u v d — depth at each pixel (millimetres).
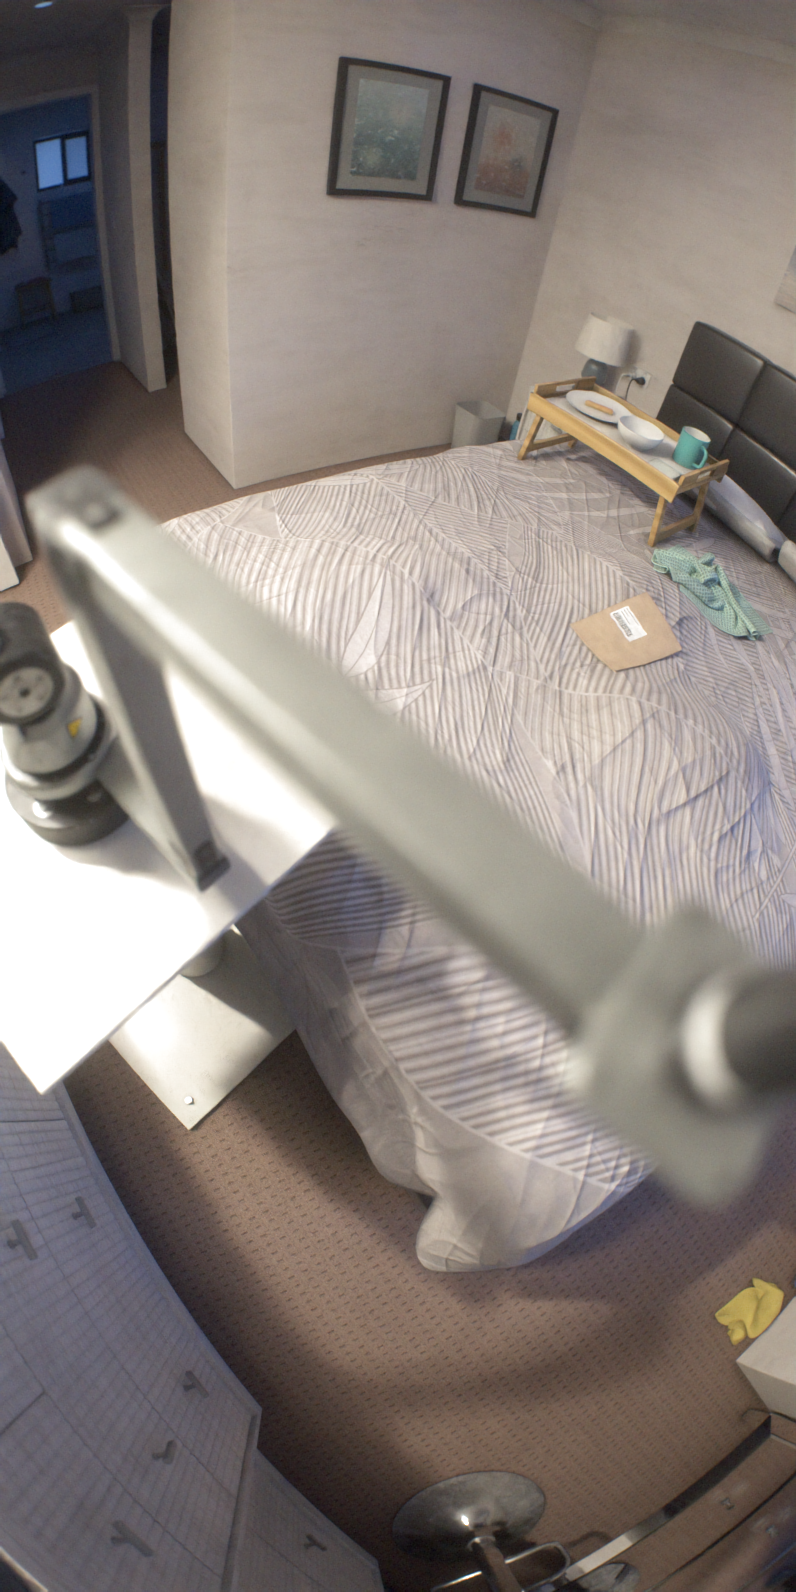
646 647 1090
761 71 502
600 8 591
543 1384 832
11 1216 592
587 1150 649
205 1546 262
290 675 158
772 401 1390
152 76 1421
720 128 831
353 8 629
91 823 578
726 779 900
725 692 1087
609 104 1047
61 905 570
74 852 601
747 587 1315
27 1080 945
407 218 1504
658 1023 116
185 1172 1071
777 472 1529
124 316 2654
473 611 1104
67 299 3926
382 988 773
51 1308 510
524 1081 696
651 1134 103
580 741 960
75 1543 156
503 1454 717
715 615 1200
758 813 913
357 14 655
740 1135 102
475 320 2061
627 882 858
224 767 673
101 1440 350
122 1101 1133
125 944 558
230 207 1231
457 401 2445
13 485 2156
